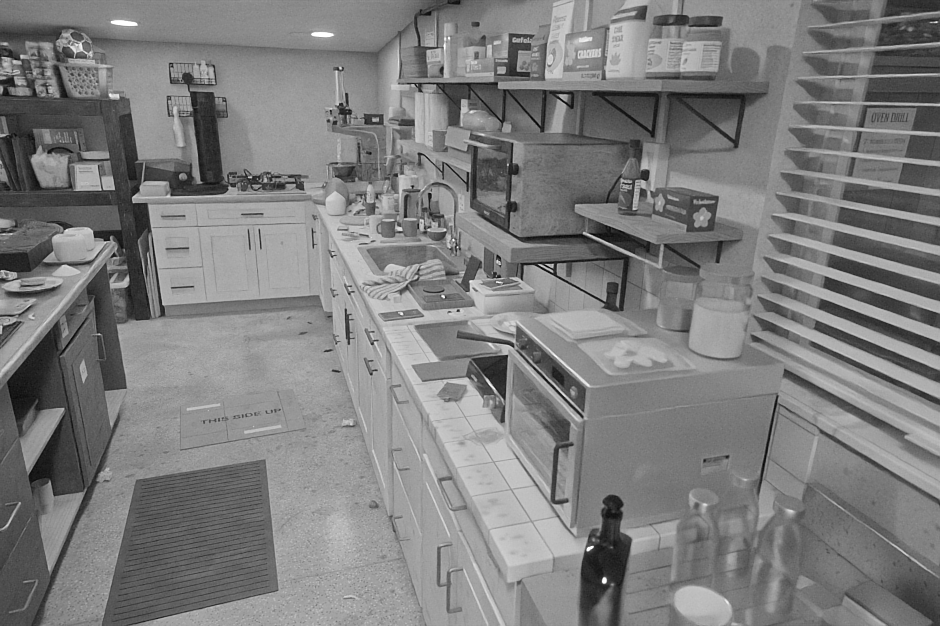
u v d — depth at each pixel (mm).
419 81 3073
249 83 5112
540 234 1751
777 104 1300
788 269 1422
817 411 1264
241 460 3095
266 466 3051
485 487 1341
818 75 1294
